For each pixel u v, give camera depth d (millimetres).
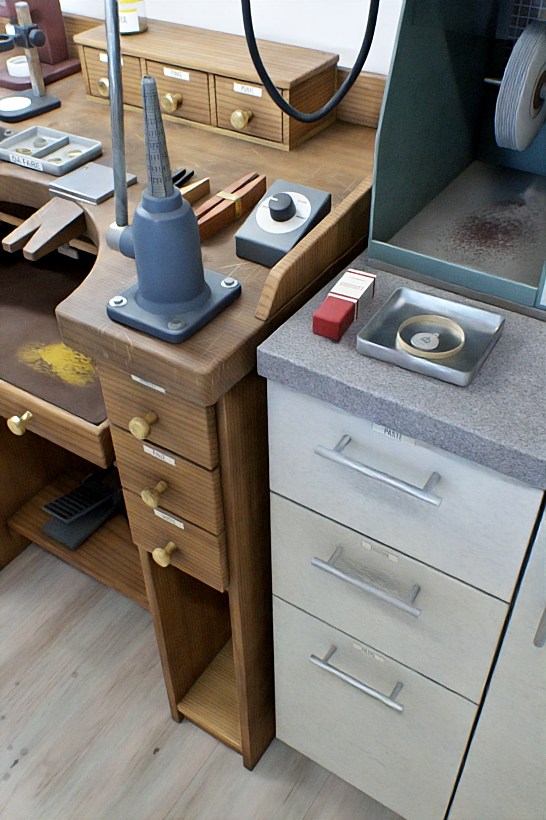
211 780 1355
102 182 1036
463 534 778
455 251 885
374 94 1145
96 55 1221
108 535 1608
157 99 690
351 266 887
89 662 1527
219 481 893
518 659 840
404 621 918
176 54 1144
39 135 1165
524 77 768
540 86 806
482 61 953
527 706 878
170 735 1416
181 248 759
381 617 940
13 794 1342
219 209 939
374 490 816
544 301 788
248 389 847
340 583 948
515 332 789
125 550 1579
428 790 1119
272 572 1021
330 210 904
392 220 893
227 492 906
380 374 742
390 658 982
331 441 810
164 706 1457
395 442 759
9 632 1580
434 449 735
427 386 728
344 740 1178
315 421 806
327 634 1032
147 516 1011
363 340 752
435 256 878
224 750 1394
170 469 914
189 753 1391
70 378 1115
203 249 920
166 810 1319
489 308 821
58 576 1681
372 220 848
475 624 848
